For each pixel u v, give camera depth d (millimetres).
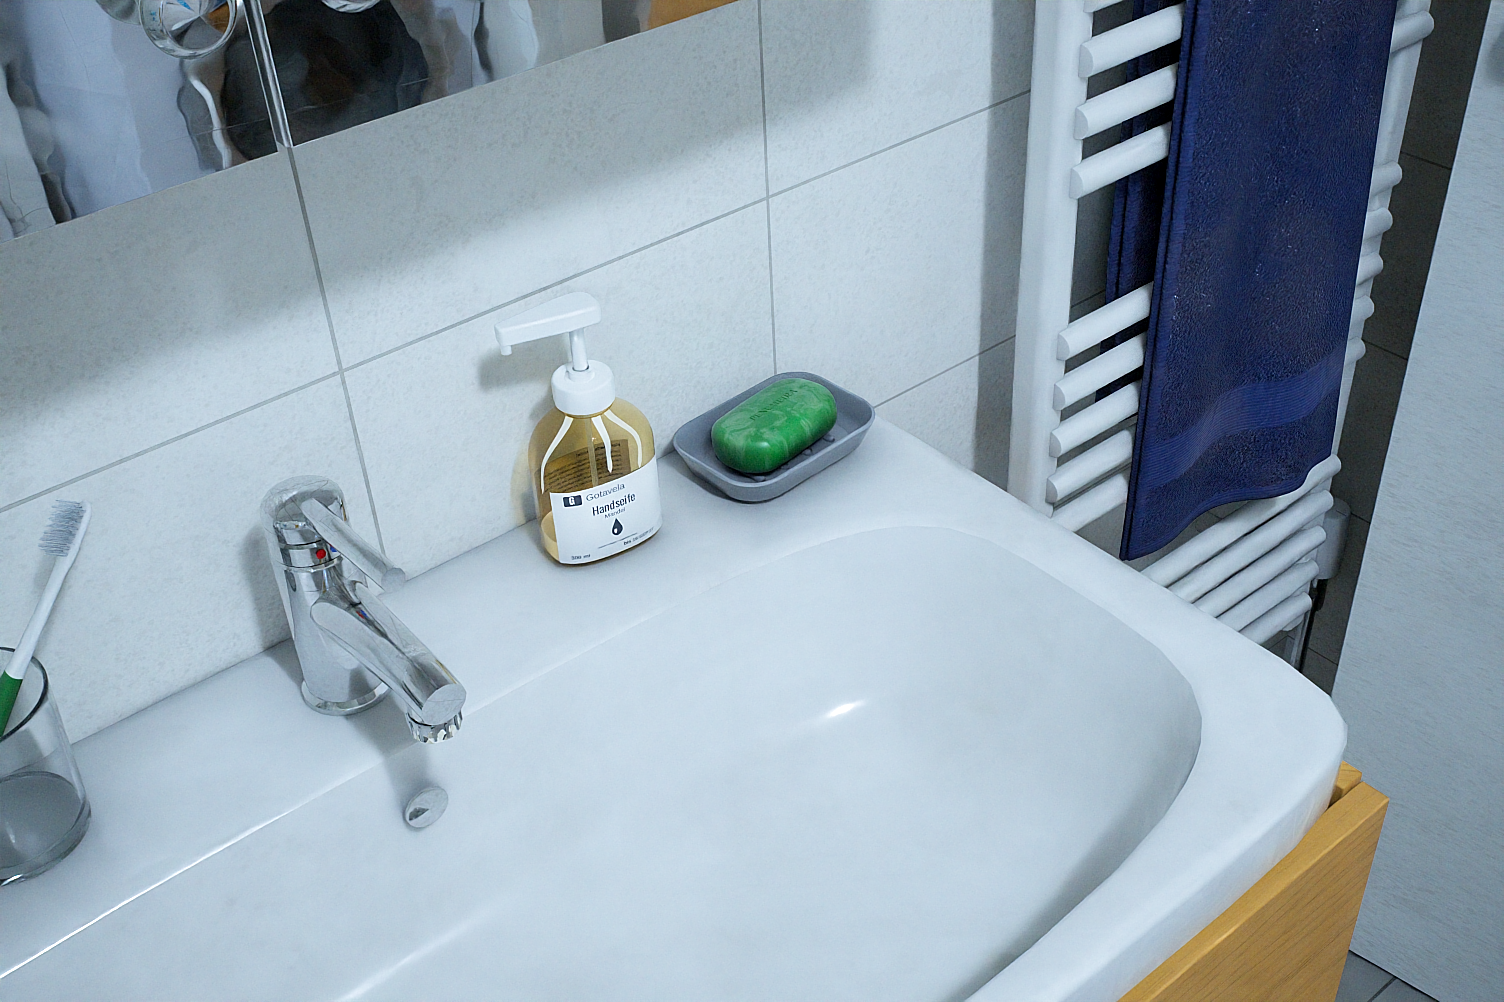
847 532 998
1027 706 990
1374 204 1354
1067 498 1421
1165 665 899
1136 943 747
